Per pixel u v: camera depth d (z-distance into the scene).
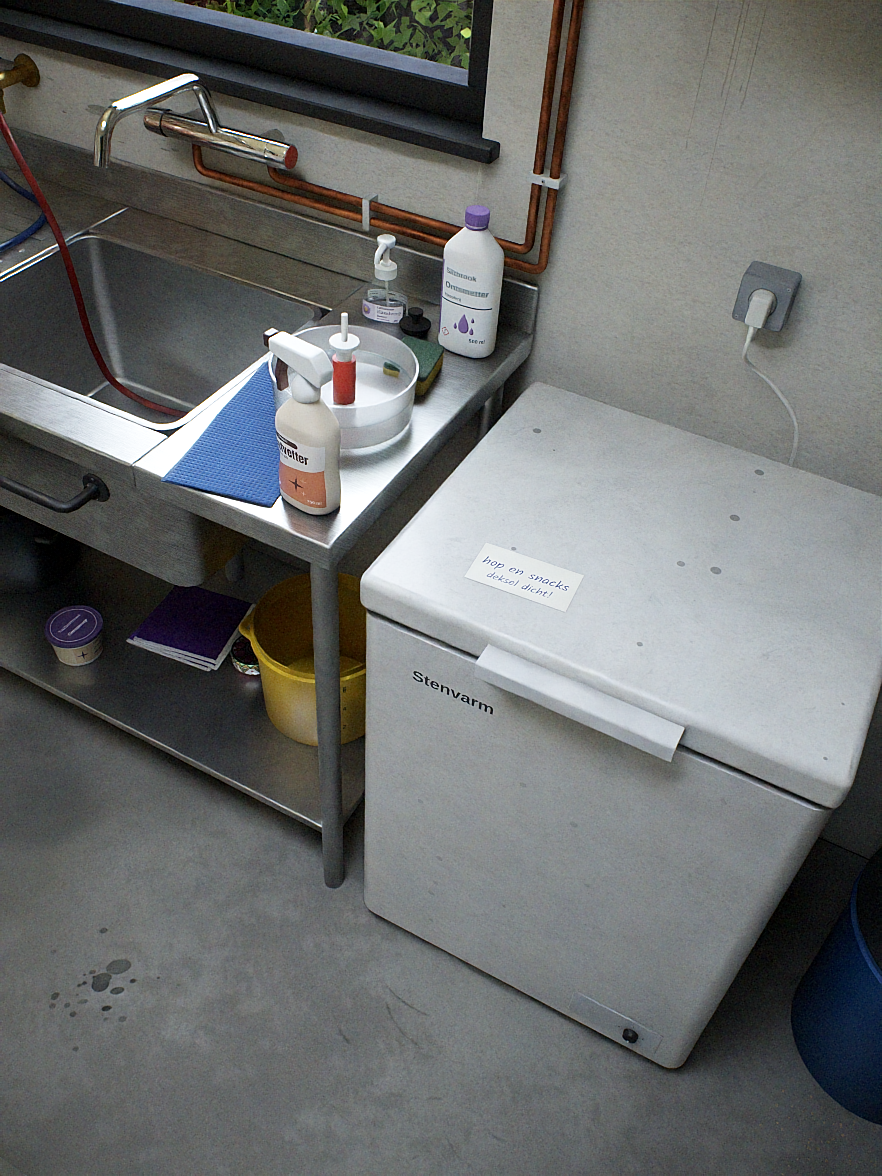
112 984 1.698
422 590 1.204
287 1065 1.622
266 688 1.809
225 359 1.768
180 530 1.479
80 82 1.718
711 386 1.505
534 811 1.346
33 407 1.369
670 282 1.436
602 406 1.506
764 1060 1.672
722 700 1.110
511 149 1.427
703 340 1.466
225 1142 1.535
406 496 1.957
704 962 1.373
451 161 1.482
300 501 1.234
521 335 1.579
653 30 1.245
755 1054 1.678
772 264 1.352
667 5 1.221
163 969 1.721
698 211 1.356
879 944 1.414
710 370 1.490
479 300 1.453
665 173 1.346
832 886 1.913
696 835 1.214
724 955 1.340
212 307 1.706
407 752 1.405
